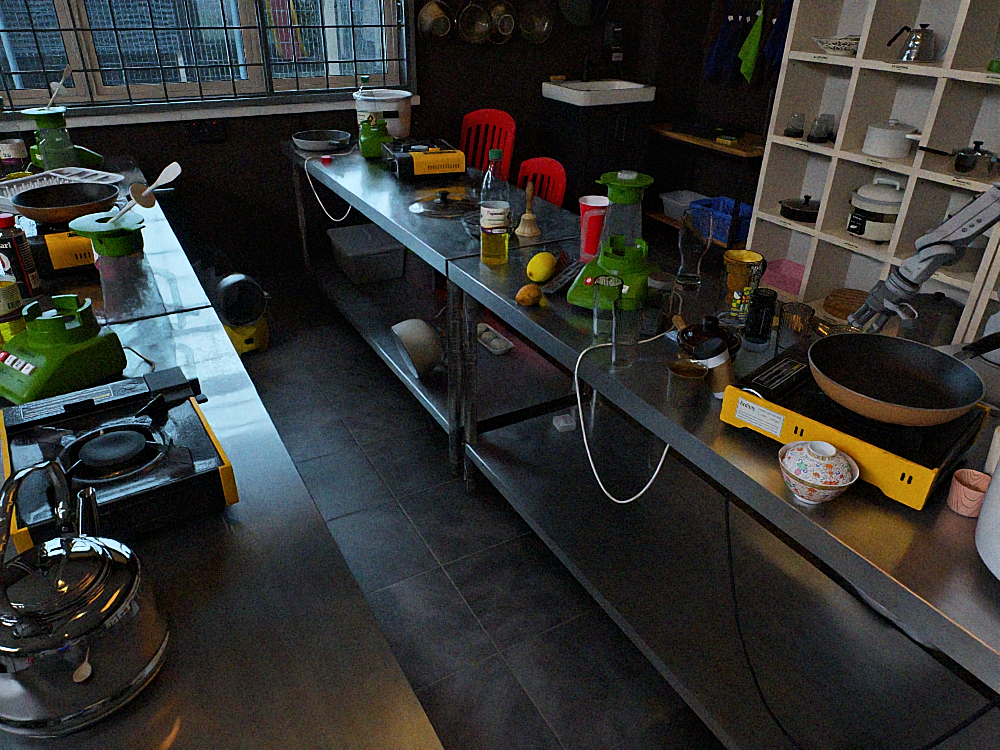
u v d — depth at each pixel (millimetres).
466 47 3757
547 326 1647
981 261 2913
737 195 3839
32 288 1708
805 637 1626
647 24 4184
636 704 1691
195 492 1005
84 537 811
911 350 1249
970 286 2973
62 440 1071
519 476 2127
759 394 1222
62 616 714
